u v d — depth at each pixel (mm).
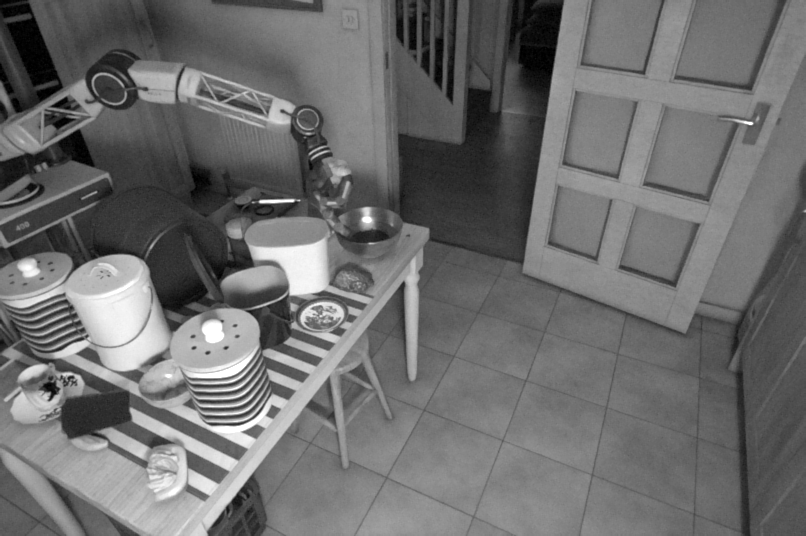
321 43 2644
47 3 2328
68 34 2442
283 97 2943
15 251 1633
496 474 1855
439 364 2288
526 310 2565
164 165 3125
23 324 1245
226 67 3011
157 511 994
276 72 2870
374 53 2526
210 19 2875
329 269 1614
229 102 1290
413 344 2069
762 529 1459
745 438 1951
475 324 2491
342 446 1836
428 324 2499
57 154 1663
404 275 1798
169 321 1434
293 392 1221
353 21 2490
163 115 3029
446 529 1700
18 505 1801
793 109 1909
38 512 1779
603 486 1809
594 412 2062
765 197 2110
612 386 2166
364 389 2183
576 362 2279
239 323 1090
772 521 1416
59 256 1308
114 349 1245
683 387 2153
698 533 1671
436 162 3966
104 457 1092
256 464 1225
